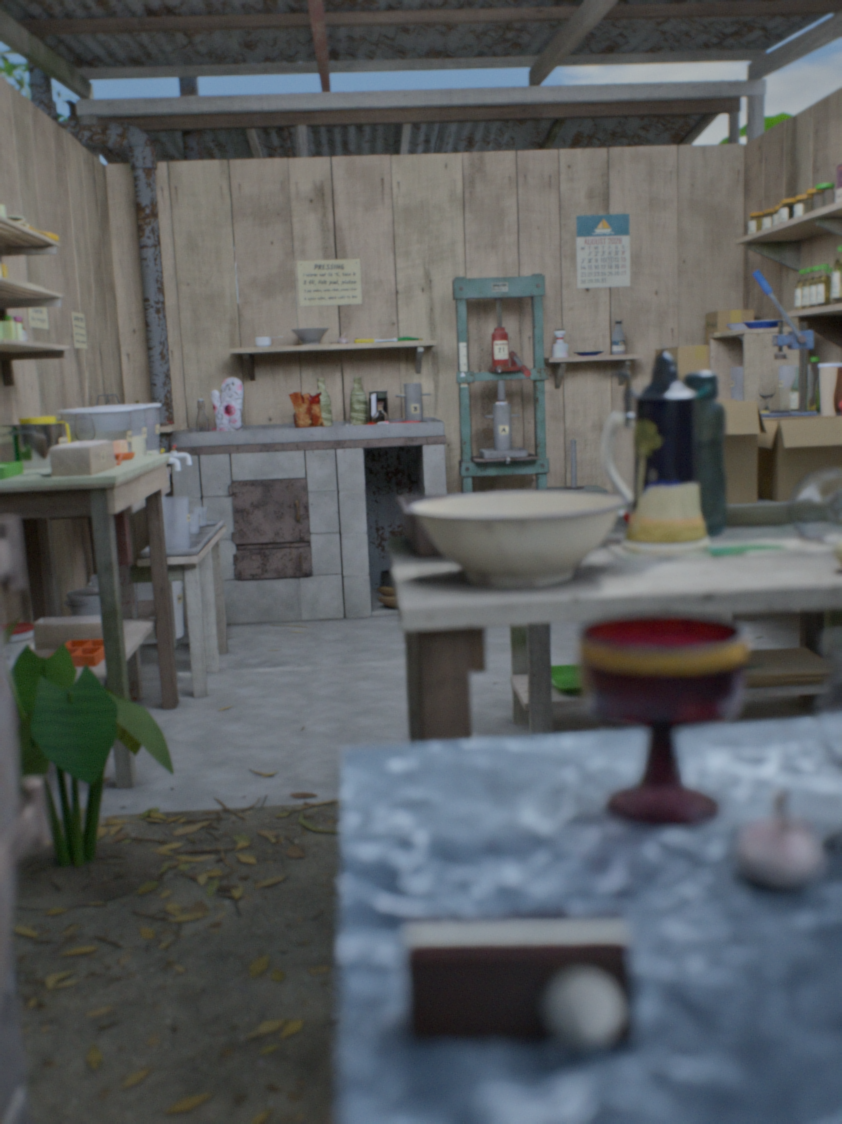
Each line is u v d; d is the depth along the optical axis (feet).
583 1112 1.748
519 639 11.647
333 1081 5.929
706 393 5.715
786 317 13.571
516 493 5.378
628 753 3.366
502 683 13.386
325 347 17.783
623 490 5.558
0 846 3.163
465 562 4.764
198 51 17.208
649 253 18.845
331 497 17.073
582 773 3.215
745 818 2.850
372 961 2.227
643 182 18.649
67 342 15.206
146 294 17.959
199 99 18.220
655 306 18.996
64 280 15.211
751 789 3.042
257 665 14.727
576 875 2.568
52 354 12.227
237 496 16.953
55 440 11.184
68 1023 6.577
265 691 13.470
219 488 16.956
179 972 7.097
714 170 18.685
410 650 6.231
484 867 2.630
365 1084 1.840
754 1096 1.769
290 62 18.257
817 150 15.822
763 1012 1.997
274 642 15.989
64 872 8.398
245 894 8.142
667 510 5.335
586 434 19.285
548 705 10.506
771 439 10.516
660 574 4.878
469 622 4.460
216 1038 6.364
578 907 2.415
